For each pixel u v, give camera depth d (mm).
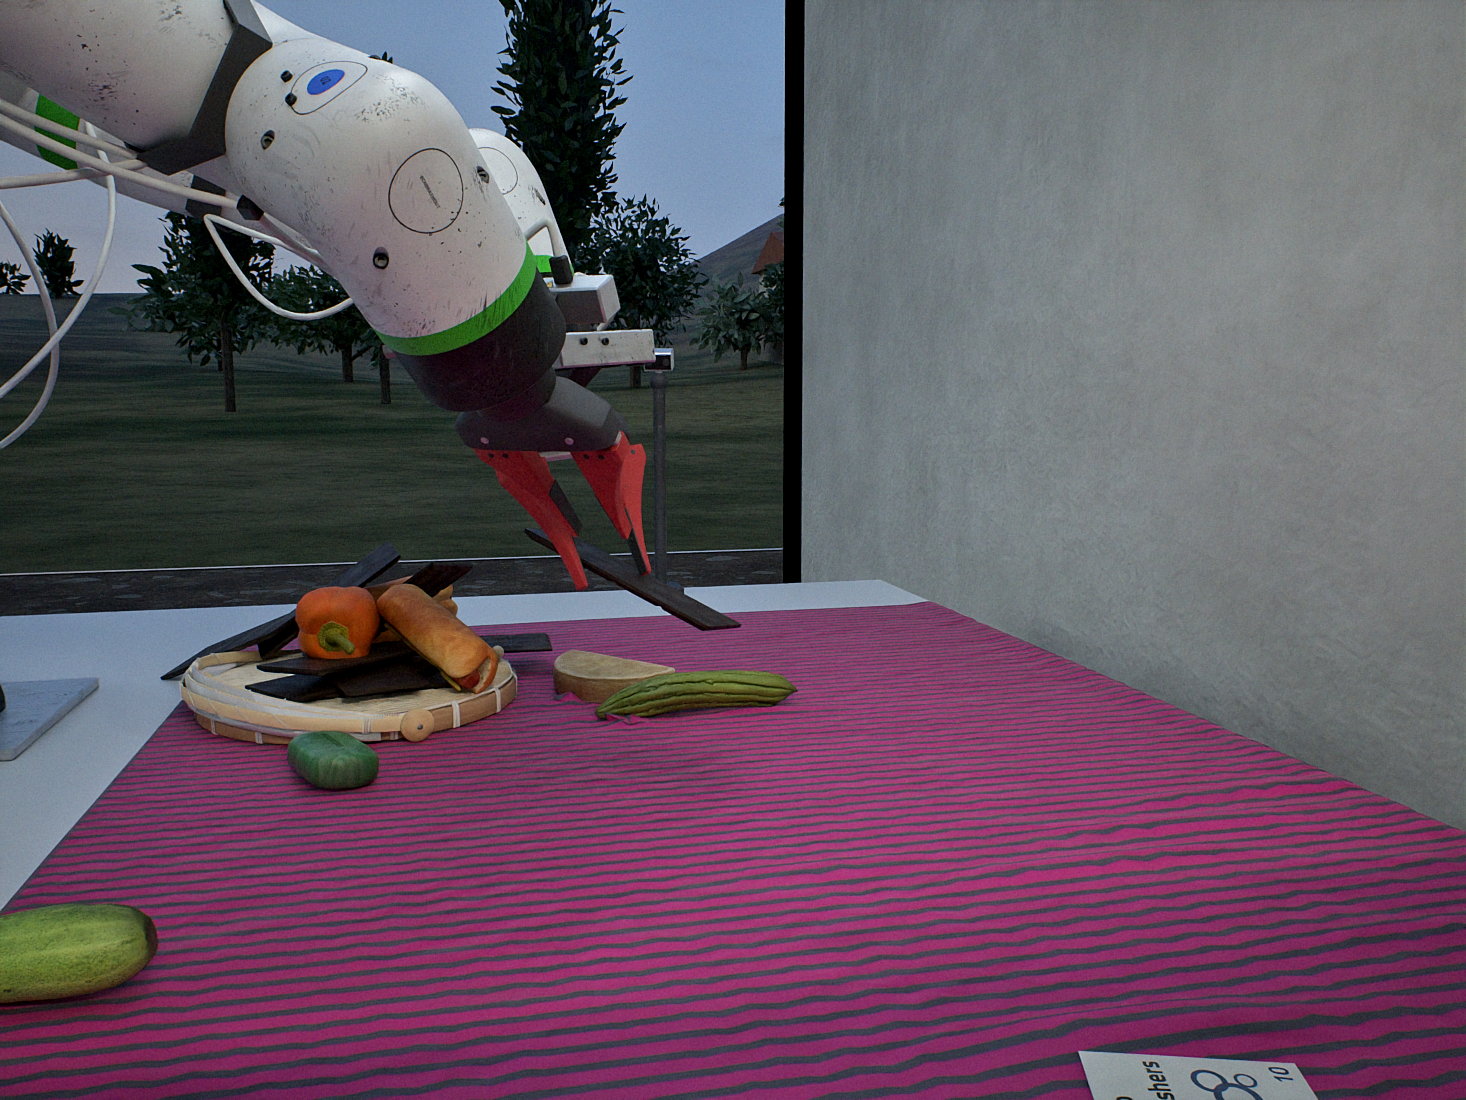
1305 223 1319
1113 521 1730
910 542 2520
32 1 564
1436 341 1148
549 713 1116
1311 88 1304
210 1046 551
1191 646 1553
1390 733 1222
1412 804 1196
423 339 659
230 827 827
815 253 3119
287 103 592
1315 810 851
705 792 896
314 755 893
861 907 697
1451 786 1148
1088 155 1765
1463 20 1106
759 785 912
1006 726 1070
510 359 687
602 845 792
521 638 1298
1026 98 1949
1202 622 1528
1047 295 1901
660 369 1723
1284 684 1378
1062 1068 530
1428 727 1173
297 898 711
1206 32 1481
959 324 2238
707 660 1332
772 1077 525
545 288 705
